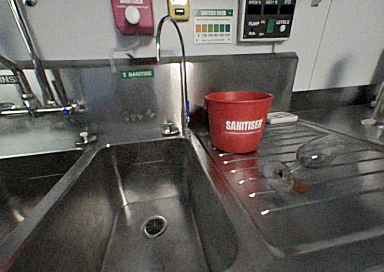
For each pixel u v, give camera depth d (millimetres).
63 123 574
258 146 476
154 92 595
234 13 584
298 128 595
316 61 715
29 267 228
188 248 451
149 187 614
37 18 491
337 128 560
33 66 506
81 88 544
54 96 538
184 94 580
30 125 557
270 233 225
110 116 596
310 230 227
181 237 482
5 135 555
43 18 494
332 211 254
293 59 650
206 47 608
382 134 496
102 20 520
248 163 394
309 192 294
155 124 641
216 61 598
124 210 588
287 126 621
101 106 577
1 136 554
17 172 505
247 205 273
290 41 660
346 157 397
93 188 437
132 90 578
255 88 665
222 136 431
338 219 241
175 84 599
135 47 564
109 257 439
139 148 553
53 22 501
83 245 356
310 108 787
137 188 606
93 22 518
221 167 384
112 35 539
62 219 302
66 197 322
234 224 234
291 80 682
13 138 563
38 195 542
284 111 733
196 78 605
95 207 432
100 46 544
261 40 604
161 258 430
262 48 649
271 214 254
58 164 520
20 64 504
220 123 416
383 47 753
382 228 225
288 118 639
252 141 424
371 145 441
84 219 373
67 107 489
